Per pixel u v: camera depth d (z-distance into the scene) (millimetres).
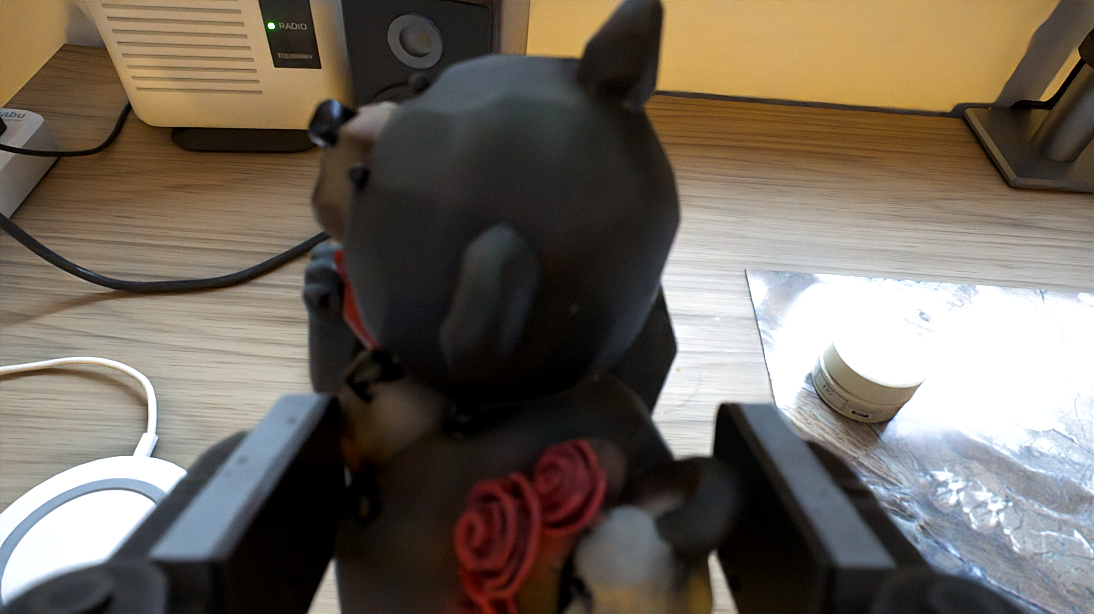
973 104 610
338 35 461
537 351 84
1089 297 463
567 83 89
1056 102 559
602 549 76
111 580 57
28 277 407
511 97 85
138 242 432
